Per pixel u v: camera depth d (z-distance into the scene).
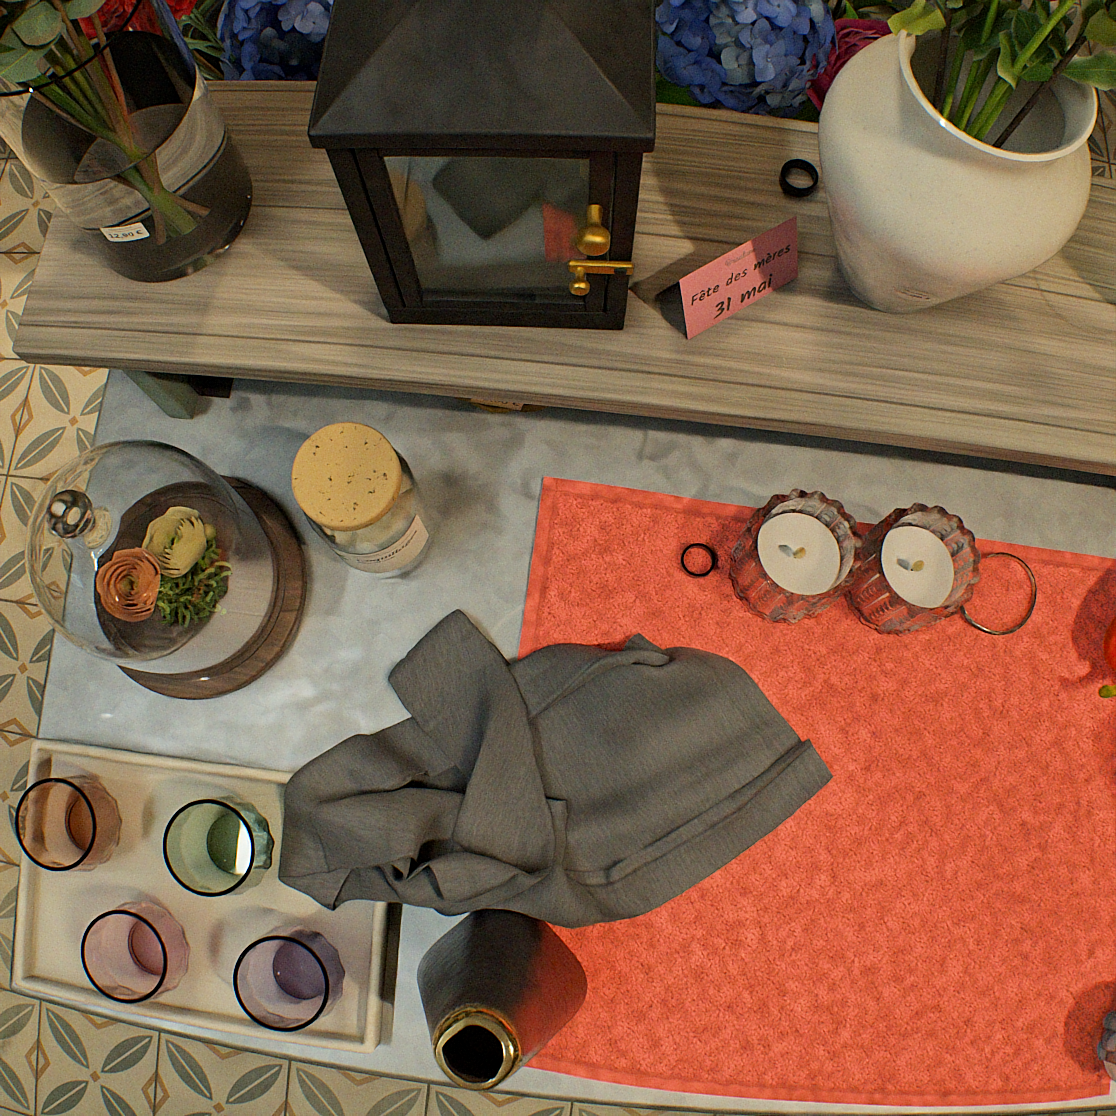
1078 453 0.569
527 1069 0.644
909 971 0.650
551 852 0.644
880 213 0.454
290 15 0.671
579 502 0.727
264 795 0.680
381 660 0.708
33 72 0.390
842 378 0.580
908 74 0.410
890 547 0.668
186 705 0.703
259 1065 1.321
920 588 0.662
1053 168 0.424
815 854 0.670
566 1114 1.303
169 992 0.649
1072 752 0.681
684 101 0.866
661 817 0.663
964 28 0.408
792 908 0.662
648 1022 0.646
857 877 0.666
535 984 0.550
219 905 0.663
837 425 0.576
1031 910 0.656
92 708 0.702
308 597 0.719
